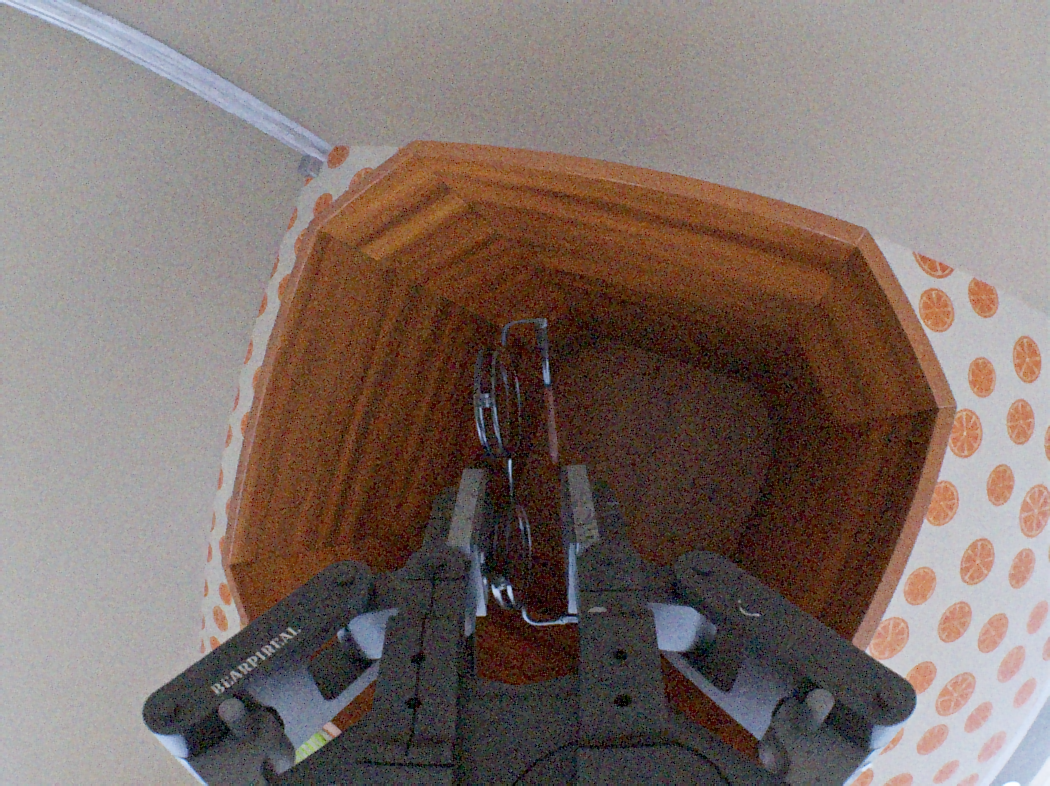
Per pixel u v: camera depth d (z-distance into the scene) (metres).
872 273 0.142
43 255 0.392
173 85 0.472
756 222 0.166
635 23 0.285
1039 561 0.305
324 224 0.237
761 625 0.076
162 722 0.054
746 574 0.090
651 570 0.102
